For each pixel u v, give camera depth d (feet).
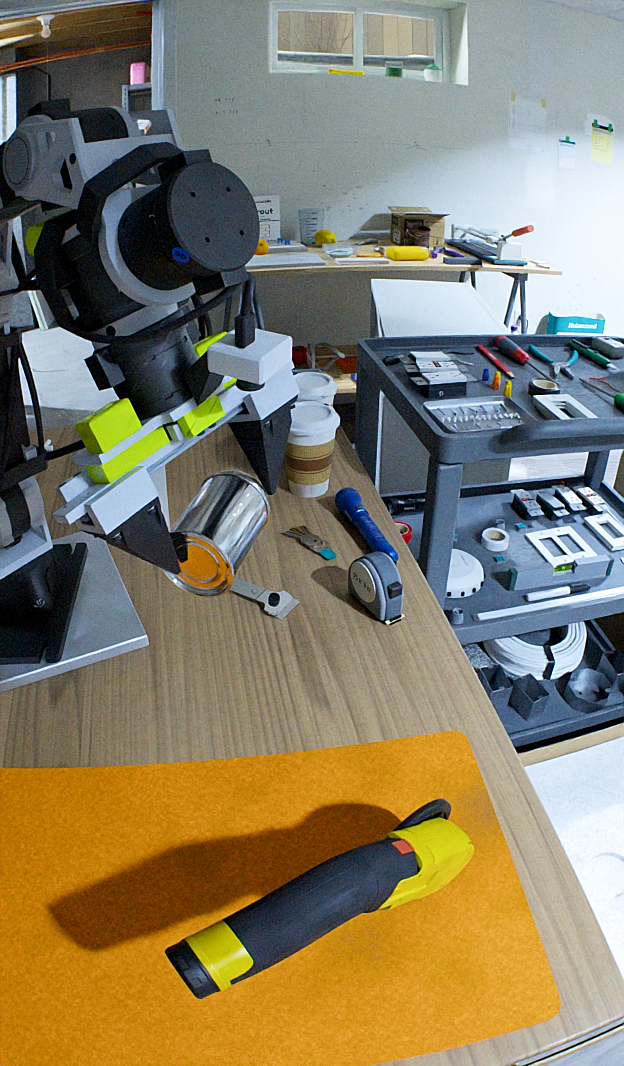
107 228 0.987
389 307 5.908
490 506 4.604
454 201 8.694
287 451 3.002
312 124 7.701
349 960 1.336
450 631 2.344
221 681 2.145
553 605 3.648
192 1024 1.167
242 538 1.423
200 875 1.537
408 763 1.851
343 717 2.018
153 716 2.011
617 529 4.292
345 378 8.478
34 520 2.106
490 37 7.158
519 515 4.506
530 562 4.046
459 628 3.445
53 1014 1.133
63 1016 1.134
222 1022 1.178
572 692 4.439
